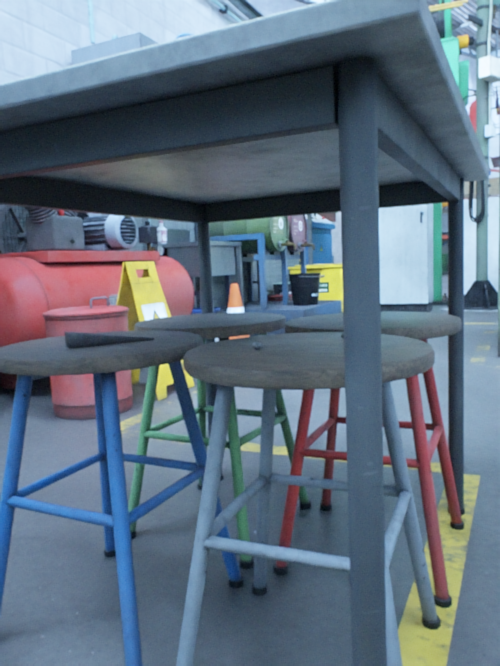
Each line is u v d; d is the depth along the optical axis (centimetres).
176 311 331.2
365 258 45.7
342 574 101.3
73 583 102.3
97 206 104.8
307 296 455.6
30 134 59.7
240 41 42.1
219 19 485.2
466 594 93.6
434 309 610.7
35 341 93.3
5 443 190.3
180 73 45.8
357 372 47.0
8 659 82.8
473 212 611.5
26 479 155.7
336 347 71.8
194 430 93.3
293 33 40.3
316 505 130.6
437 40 44.4
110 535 109.9
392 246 575.7
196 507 132.4
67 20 323.4
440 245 682.8
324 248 706.9
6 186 86.2
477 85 564.2
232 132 49.7
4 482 85.2
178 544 115.0
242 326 105.3
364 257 45.7
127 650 74.1
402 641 82.7
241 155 80.8
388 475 146.7
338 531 117.5
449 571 100.6
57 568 107.8
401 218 568.4
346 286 46.8
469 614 88.4
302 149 78.5
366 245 45.6
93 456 102.5
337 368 58.0
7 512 85.2
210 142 50.9
